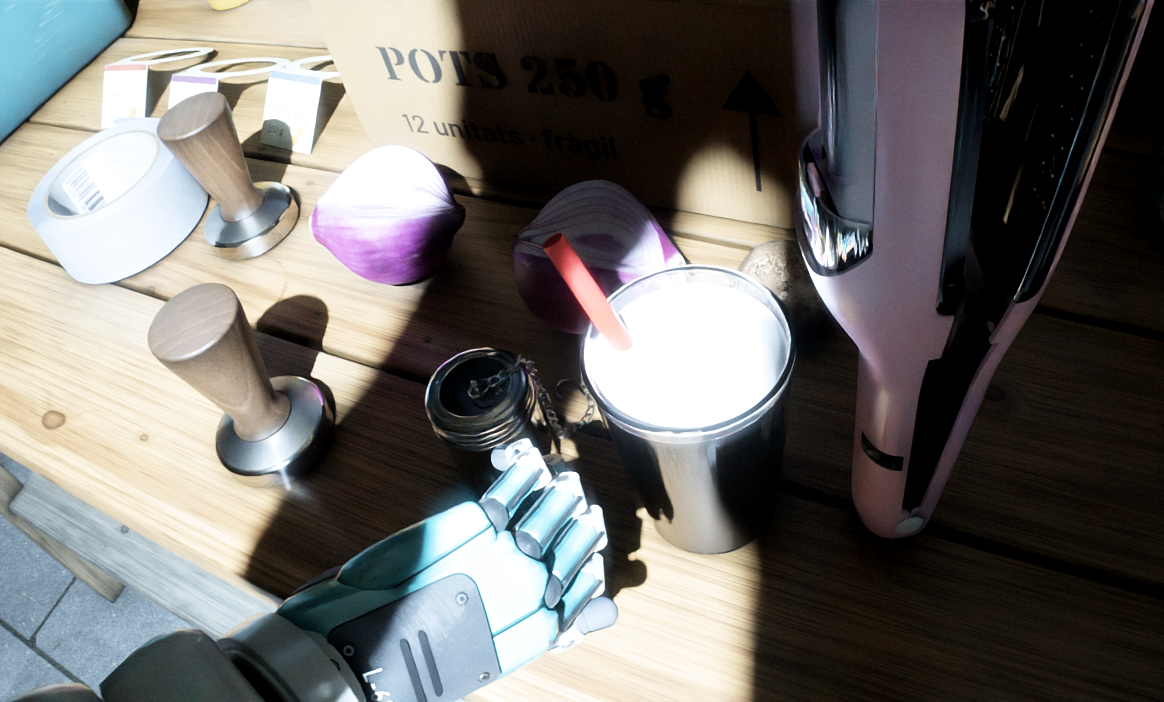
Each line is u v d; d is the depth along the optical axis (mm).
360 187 476
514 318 459
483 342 453
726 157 440
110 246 527
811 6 208
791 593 338
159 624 1313
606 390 303
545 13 418
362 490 409
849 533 349
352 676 209
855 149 189
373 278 461
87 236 518
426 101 501
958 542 344
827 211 213
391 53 483
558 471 278
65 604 1367
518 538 241
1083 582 314
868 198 198
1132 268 401
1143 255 404
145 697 181
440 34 457
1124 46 169
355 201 477
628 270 394
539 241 430
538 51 438
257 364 394
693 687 323
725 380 296
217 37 744
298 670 197
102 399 483
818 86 225
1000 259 236
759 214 460
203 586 1010
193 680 184
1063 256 414
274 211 532
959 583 326
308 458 418
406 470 411
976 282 249
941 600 323
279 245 536
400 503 400
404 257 451
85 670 1281
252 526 408
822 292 233
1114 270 402
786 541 353
